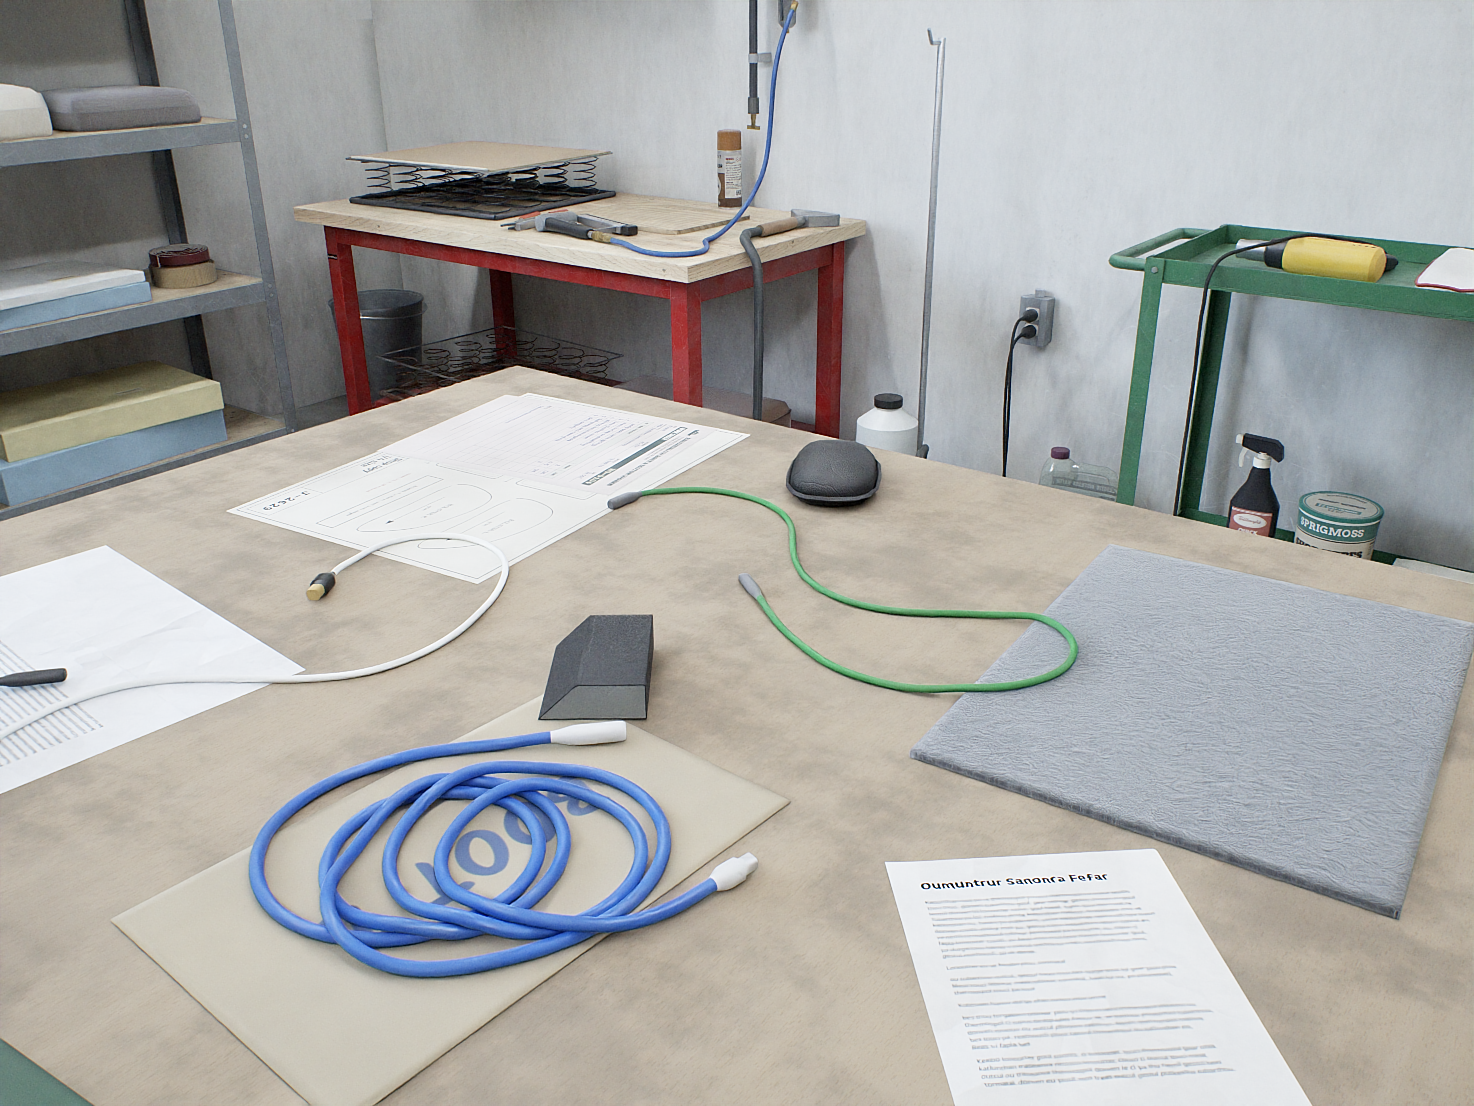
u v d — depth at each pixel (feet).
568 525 3.631
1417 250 8.139
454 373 12.118
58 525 3.668
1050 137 9.539
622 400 4.729
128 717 2.692
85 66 11.442
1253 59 8.518
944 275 10.462
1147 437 9.850
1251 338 9.125
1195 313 9.310
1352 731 2.570
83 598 3.222
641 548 3.481
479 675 2.845
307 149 13.401
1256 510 8.882
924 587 3.240
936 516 3.671
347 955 2.019
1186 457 9.432
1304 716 2.624
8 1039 1.867
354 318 12.002
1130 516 3.659
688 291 9.293
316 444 4.302
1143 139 9.129
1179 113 8.920
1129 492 8.348
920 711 2.687
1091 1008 1.902
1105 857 2.230
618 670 2.681
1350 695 2.699
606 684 2.627
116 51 11.624
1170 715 2.632
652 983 1.961
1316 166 8.498
